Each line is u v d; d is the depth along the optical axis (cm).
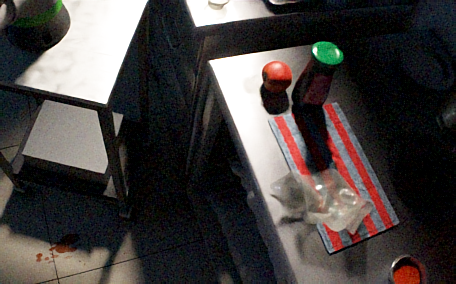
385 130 89.0
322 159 82.1
